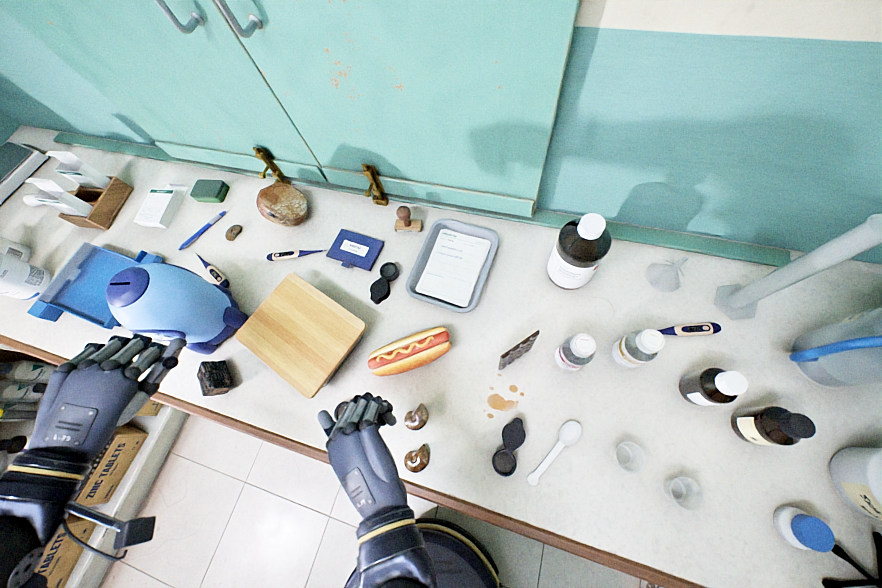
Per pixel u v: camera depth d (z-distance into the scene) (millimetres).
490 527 1255
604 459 525
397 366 577
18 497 309
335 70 495
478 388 587
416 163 636
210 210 818
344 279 701
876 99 374
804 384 532
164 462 1486
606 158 548
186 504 1409
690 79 407
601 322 606
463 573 1002
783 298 585
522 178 593
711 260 626
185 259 770
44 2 531
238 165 814
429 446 561
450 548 1030
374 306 670
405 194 727
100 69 643
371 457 352
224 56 529
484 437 557
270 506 1369
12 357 1132
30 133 1023
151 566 1337
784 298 585
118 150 929
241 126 683
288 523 1338
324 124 608
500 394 579
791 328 565
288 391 625
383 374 582
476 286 655
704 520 482
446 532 1115
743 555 463
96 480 1251
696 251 628
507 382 585
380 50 446
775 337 563
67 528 332
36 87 830
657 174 549
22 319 759
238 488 1409
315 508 1347
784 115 415
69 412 351
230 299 676
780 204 535
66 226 855
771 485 488
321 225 762
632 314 605
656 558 472
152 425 1412
